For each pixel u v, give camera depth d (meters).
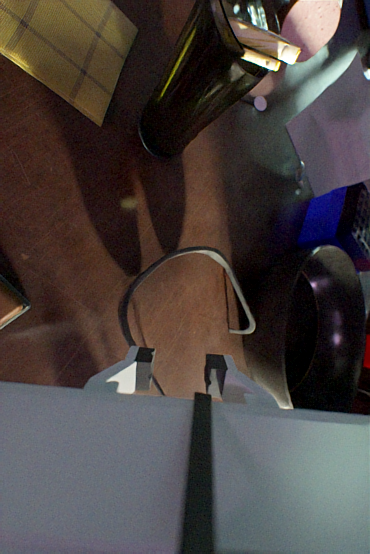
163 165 0.277
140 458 0.053
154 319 0.267
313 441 0.063
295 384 0.444
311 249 0.336
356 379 0.427
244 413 0.070
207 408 0.069
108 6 0.236
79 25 0.220
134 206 0.254
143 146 0.261
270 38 0.141
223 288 0.336
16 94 0.192
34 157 0.199
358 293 0.444
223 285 0.336
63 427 0.059
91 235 0.226
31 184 0.197
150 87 0.267
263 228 0.396
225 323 0.337
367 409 1.295
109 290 0.236
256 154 0.387
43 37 0.201
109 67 0.235
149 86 0.267
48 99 0.206
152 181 0.268
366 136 0.594
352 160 0.598
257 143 0.389
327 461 0.057
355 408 1.334
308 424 0.068
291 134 0.452
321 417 0.072
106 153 0.236
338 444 0.063
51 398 0.068
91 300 0.226
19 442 0.054
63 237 0.211
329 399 0.419
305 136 0.488
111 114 0.240
